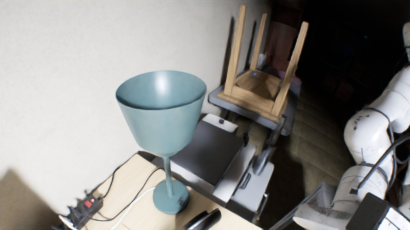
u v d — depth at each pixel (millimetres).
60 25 225
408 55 113
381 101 141
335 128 2359
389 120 122
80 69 341
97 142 518
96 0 254
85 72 359
